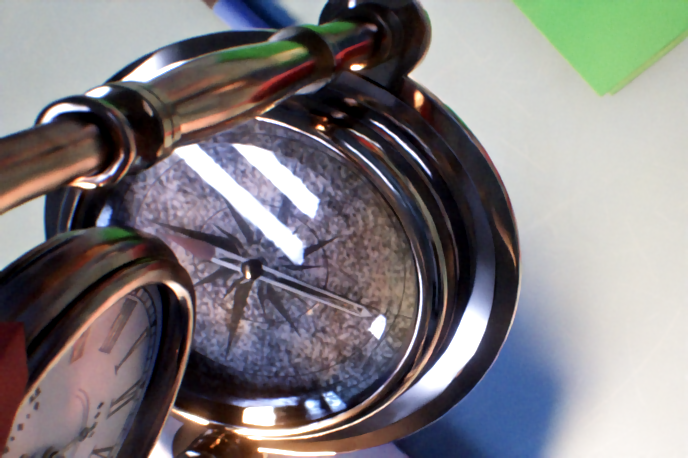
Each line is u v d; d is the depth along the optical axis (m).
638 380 0.455
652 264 0.444
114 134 0.104
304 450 0.196
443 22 0.451
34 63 0.513
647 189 0.439
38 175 0.095
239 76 0.124
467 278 0.178
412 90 0.172
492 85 0.450
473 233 0.176
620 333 0.453
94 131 0.103
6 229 0.535
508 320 0.180
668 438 0.456
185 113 0.115
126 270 0.116
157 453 0.425
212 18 0.482
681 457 0.456
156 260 0.122
